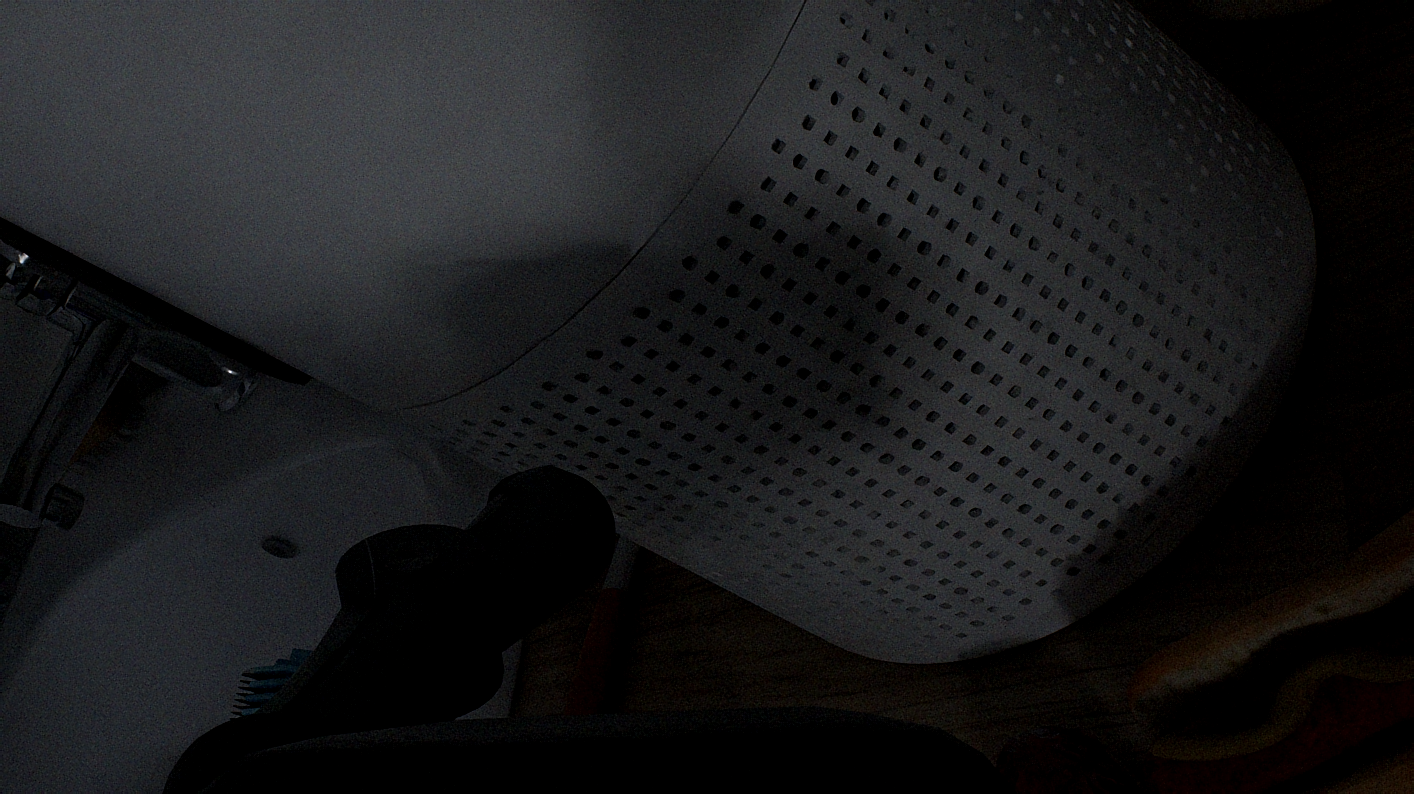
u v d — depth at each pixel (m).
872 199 0.303
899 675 0.416
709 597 0.492
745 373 0.316
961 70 0.307
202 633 0.934
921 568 0.361
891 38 0.298
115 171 0.282
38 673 0.942
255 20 0.259
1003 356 0.326
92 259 0.323
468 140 0.277
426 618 0.162
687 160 0.288
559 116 0.278
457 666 0.162
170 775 0.145
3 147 0.282
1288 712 0.275
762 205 0.296
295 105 0.269
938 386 0.325
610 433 0.331
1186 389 0.345
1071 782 0.330
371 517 0.773
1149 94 0.342
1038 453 0.340
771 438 0.329
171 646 0.946
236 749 0.142
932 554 0.357
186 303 0.327
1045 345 0.328
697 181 0.290
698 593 0.498
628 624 0.519
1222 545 0.357
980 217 0.313
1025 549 0.357
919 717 0.404
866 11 0.295
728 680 0.468
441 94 0.272
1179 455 0.350
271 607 0.894
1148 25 0.366
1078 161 0.325
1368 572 0.277
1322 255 0.371
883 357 0.318
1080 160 0.325
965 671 0.399
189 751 0.145
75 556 0.942
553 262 0.295
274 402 0.798
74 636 0.940
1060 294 0.325
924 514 0.349
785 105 0.290
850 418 0.326
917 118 0.303
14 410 1.088
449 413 0.338
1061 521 0.352
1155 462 0.349
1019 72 0.316
